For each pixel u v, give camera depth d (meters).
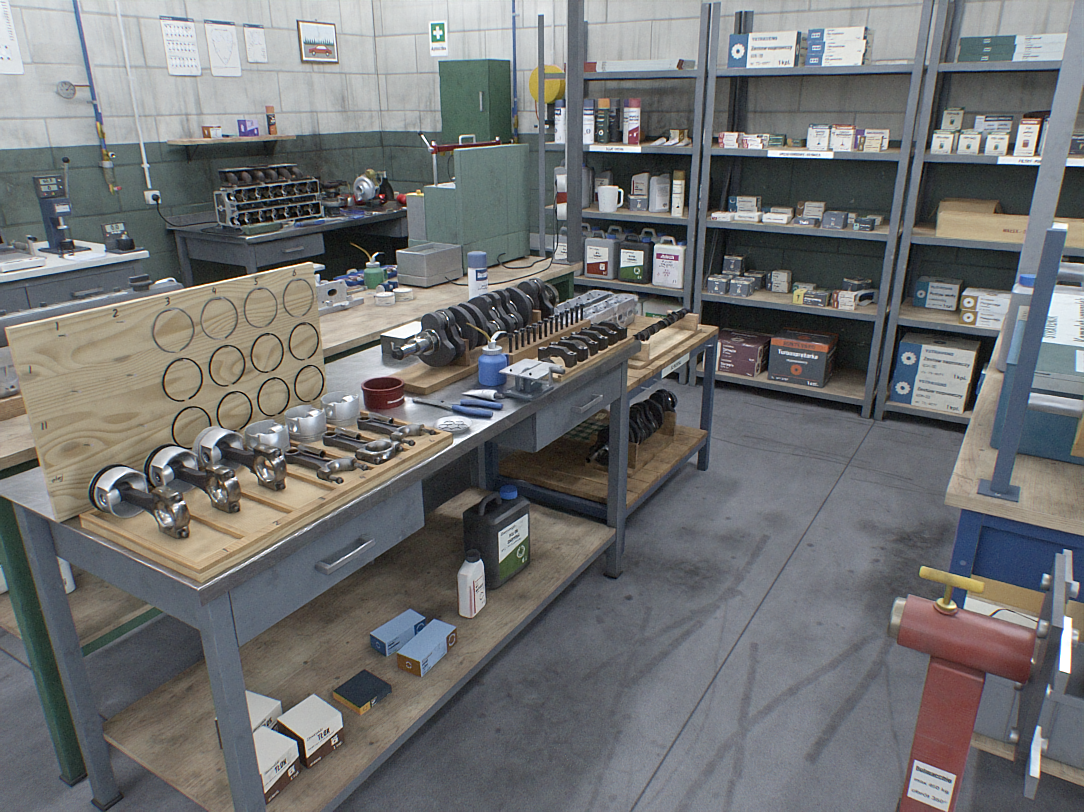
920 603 1.120
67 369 1.399
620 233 4.900
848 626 2.513
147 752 1.782
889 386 4.300
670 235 4.952
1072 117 2.466
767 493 3.361
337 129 5.552
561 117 4.591
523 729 2.111
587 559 2.554
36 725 2.134
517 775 1.967
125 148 4.327
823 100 4.252
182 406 1.607
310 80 5.280
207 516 1.410
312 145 5.395
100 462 1.483
